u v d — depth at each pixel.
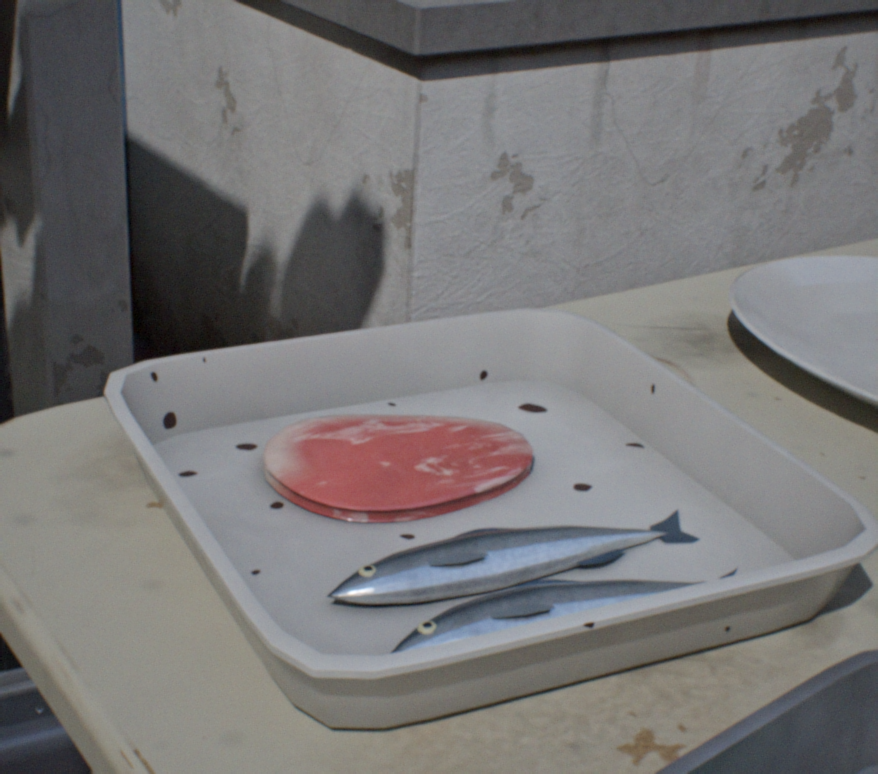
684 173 1.956
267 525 0.651
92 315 1.834
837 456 0.745
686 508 0.682
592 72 1.808
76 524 0.652
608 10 1.766
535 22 1.716
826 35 2.001
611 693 0.561
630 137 1.881
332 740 0.528
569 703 0.554
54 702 0.567
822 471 0.730
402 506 0.656
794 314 0.884
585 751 0.530
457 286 1.824
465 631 0.561
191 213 2.279
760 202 2.054
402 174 1.747
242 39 2.021
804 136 2.050
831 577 0.592
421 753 0.524
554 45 1.789
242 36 2.019
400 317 1.817
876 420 0.785
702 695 0.563
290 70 1.925
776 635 0.601
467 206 1.785
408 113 1.710
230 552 0.630
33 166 1.725
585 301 0.918
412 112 1.703
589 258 1.924
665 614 0.556
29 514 0.658
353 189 1.850
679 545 0.653
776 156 2.036
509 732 0.537
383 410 0.759
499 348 0.791
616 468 0.714
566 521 0.667
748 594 0.571
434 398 0.774
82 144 1.742
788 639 0.599
